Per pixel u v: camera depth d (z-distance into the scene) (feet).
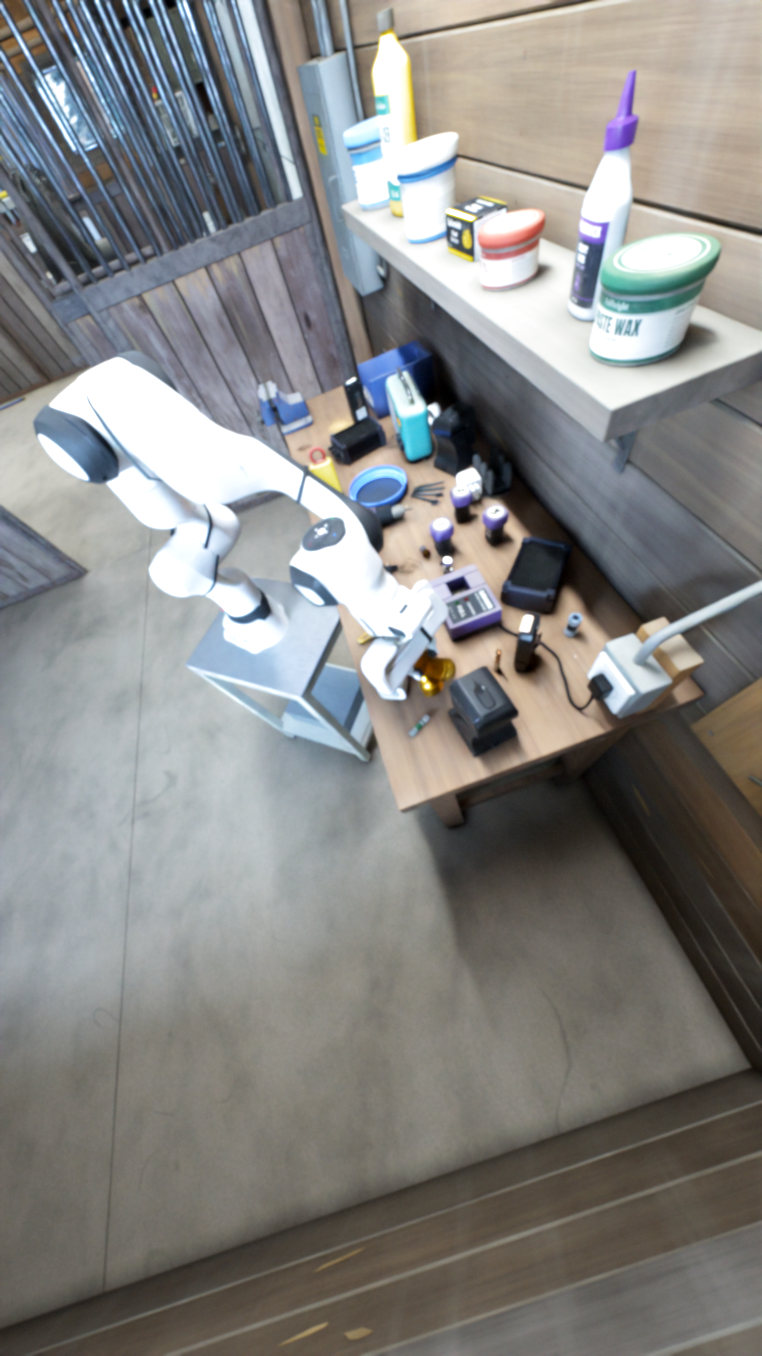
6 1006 4.911
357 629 2.992
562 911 4.183
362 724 5.234
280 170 5.300
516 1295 2.290
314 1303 2.692
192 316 6.222
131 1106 4.153
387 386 3.801
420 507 3.527
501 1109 3.568
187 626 7.621
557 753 2.307
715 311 1.461
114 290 5.707
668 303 1.229
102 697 7.175
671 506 1.985
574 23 1.565
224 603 3.176
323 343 6.994
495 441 3.654
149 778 6.105
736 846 2.478
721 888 2.813
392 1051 3.923
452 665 2.379
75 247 5.317
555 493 2.987
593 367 1.442
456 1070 3.757
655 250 1.255
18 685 7.832
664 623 1.857
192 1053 4.266
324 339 6.951
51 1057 4.533
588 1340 1.966
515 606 2.770
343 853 4.946
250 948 4.646
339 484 3.694
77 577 9.268
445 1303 2.389
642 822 3.656
